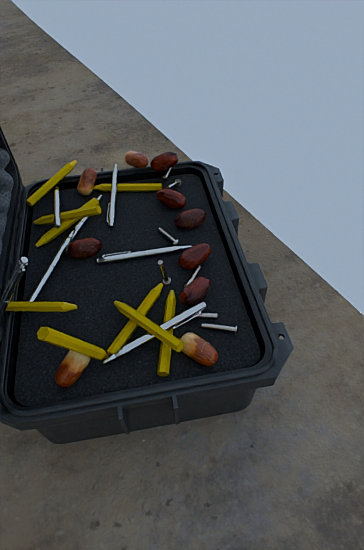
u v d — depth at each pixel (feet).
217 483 1.484
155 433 1.616
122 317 1.522
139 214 1.922
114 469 1.528
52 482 1.499
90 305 1.565
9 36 4.961
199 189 2.036
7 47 4.690
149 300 1.523
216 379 1.289
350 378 1.746
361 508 1.403
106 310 1.547
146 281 1.639
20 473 1.521
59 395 1.322
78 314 1.538
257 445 1.572
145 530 1.384
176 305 1.552
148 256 1.718
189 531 1.378
